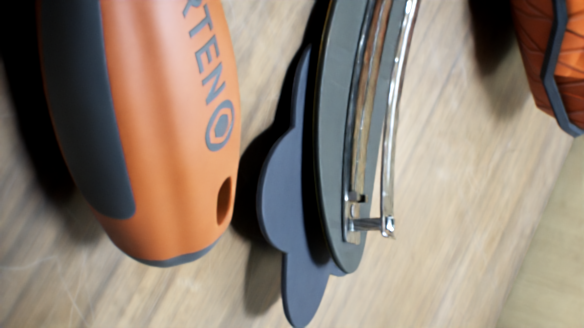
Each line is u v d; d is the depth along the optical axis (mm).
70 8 145
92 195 165
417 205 327
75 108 154
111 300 199
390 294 327
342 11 238
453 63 322
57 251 181
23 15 159
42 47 152
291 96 234
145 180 160
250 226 239
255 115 228
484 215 390
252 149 231
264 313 256
